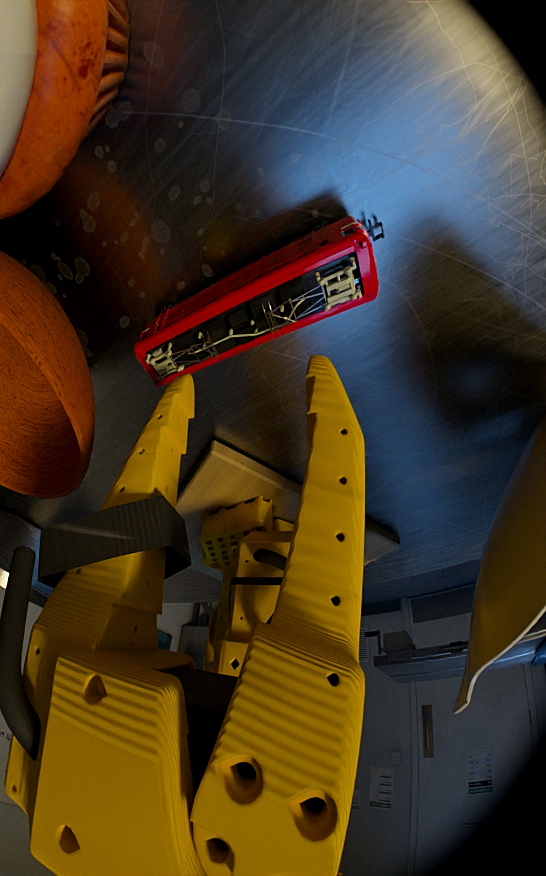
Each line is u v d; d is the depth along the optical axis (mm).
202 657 1711
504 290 77
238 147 81
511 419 107
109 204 101
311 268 77
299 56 60
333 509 54
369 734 2008
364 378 121
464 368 102
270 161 81
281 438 158
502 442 116
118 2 50
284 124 73
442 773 1410
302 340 118
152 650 71
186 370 113
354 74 59
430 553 197
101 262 118
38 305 90
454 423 120
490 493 140
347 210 83
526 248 65
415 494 159
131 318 132
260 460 174
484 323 88
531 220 60
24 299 85
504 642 51
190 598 402
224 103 73
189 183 91
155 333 108
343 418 62
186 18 60
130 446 197
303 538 53
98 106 61
